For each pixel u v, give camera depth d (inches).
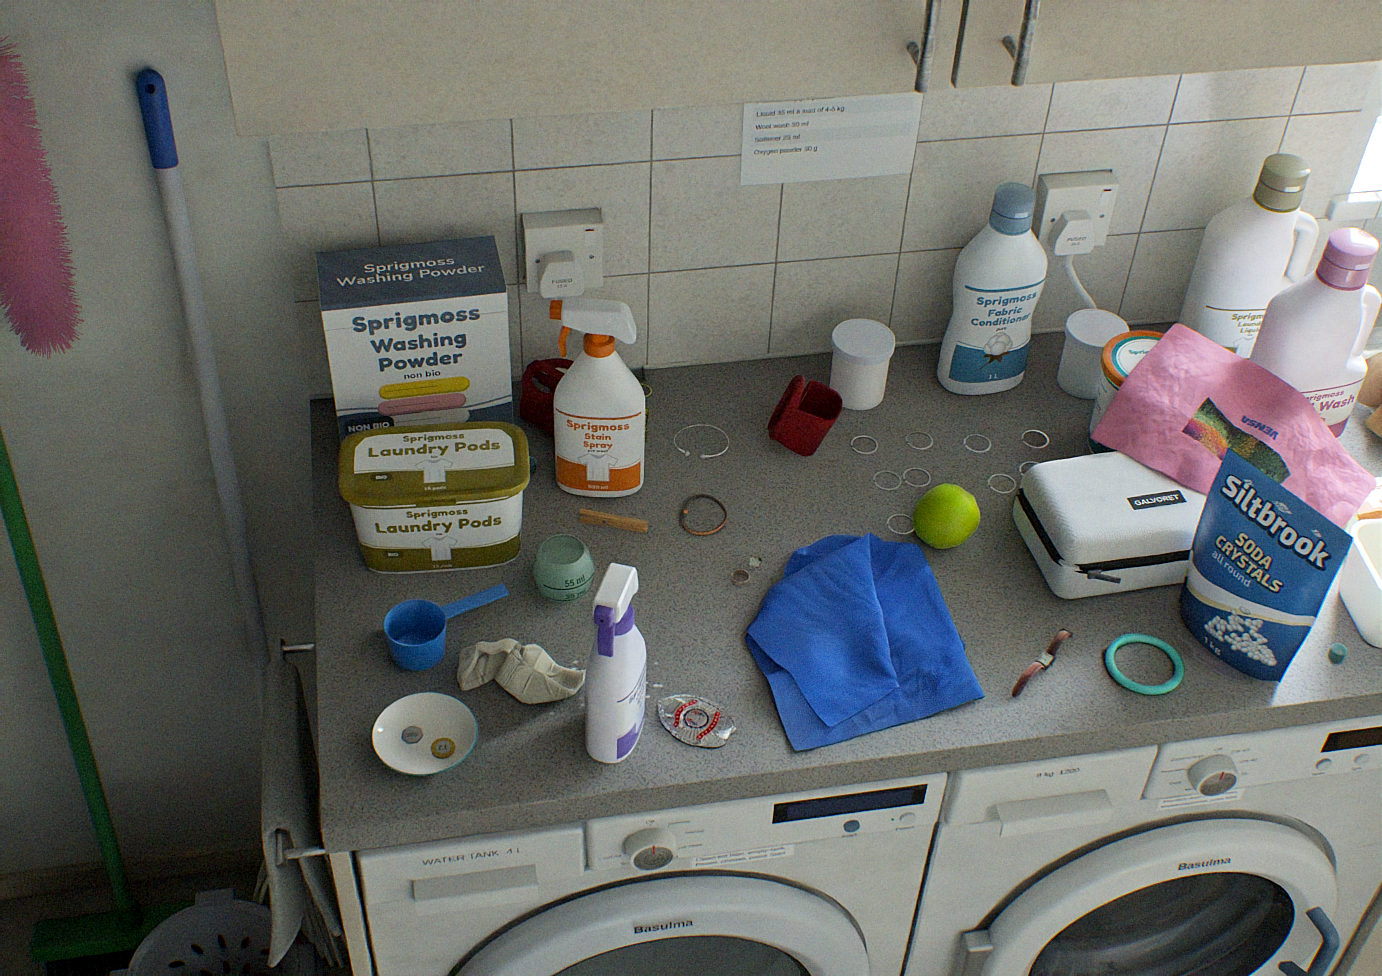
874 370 75.51
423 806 60.09
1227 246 75.01
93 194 67.72
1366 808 74.20
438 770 60.24
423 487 65.70
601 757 61.36
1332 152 77.54
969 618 67.70
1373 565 69.22
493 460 66.99
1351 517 70.68
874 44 55.07
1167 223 78.66
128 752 91.29
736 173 72.34
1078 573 67.05
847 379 75.99
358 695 63.75
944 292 79.07
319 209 69.79
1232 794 71.33
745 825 65.77
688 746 62.46
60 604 82.85
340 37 51.49
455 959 69.16
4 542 79.45
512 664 62.85
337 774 61.00
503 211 71.51
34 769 90.85
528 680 62.89
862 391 76.24
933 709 63.98
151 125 64.88
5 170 62.80
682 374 78.59
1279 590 62.55
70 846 95.92
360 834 59.76
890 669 65.07
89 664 86.10
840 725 63.36
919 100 71.42
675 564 69.41
